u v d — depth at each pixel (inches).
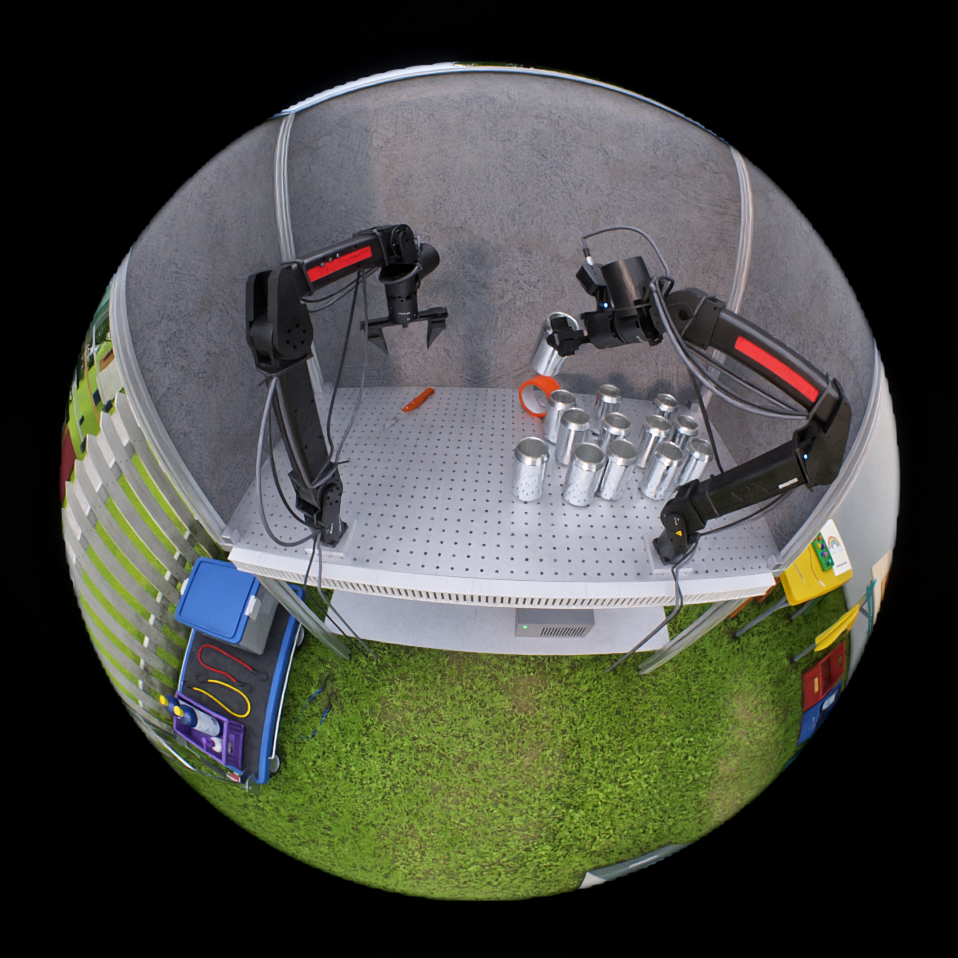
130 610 29.21
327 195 22.95
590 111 14.95
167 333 15.15
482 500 26.82
